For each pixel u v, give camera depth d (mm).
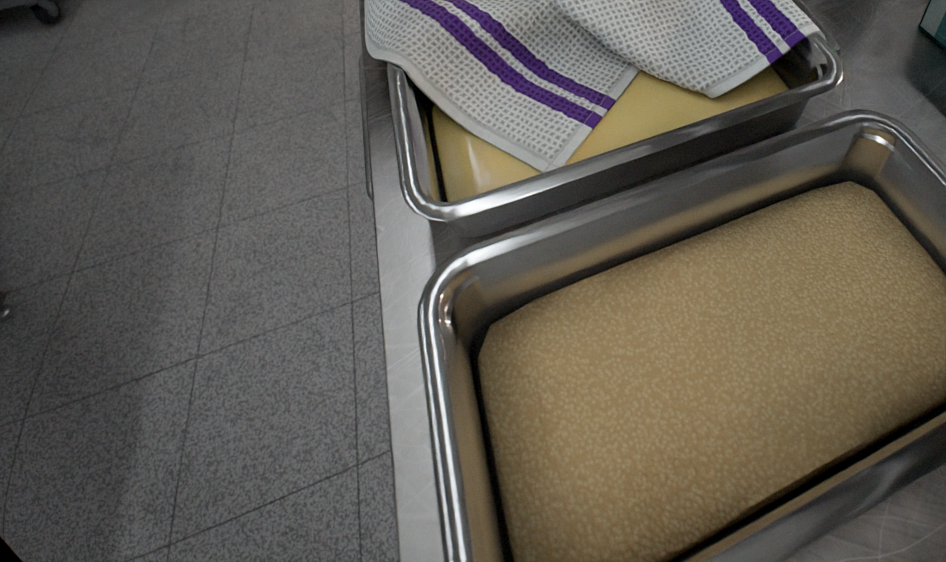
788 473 275
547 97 465
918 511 278
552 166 415
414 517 280
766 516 239
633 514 266
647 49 474
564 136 435
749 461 282
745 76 457
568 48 494
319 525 944
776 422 294
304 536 933
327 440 1034
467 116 447
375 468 1002
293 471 1000
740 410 298
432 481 291
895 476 239
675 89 473
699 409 299
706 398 303
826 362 310
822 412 295
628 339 324
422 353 279
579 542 258
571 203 402
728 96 466
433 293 301
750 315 333
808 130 380
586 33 499
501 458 281
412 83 439
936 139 450
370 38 482
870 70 508
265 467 1005
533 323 331
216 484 987
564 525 262
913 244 362
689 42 486
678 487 275
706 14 498
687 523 264
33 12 1891
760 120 426
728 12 493
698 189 356
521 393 303
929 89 490
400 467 295
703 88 460
